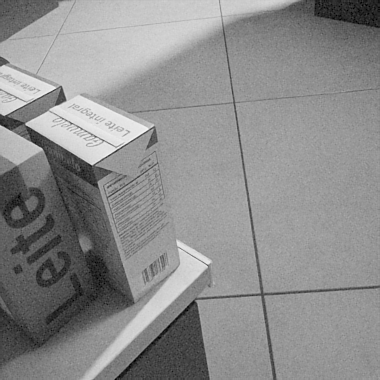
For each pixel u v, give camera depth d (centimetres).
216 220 87.3
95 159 32.8
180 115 117.1
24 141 34.2
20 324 40.8
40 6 22.9
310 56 133.6
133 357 41.7
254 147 103.4
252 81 126.2
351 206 86.2
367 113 108.6
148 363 44.4
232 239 83.2
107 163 33.4
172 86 129.2
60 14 184.9
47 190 34.9
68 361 39.5
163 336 44.8
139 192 37.3
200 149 105.1
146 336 42.0
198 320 48.9
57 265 38.6
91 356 39.7
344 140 101.7
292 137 104.7
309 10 159.6
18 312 37.5
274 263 78.1
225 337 68.6
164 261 43.9
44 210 35.4
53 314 40.5
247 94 121.3
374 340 65.7
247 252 80.5
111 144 34.0
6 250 34.1
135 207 37.6
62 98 43.1
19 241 34.7
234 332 69.0
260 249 80.7
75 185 37.1
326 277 74.7
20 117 40.4
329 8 150.3
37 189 34.1
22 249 35.2
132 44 154.3
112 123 36.3
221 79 129.1
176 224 87.7
